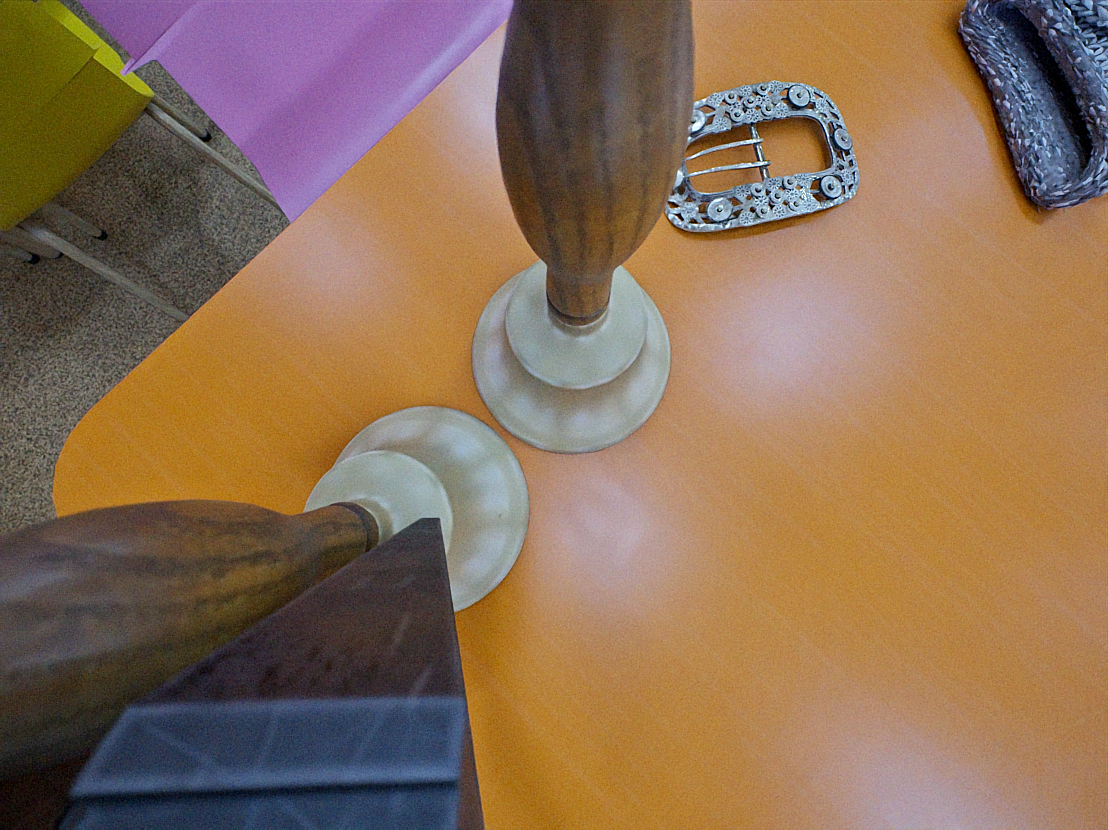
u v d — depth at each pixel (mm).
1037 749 174
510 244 198
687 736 175
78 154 622
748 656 178
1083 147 198
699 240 198
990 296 195
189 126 952
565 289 99
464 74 208
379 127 518
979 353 192
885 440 188
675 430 188
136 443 188
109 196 990
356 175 202
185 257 973
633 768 173
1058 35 188
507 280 196
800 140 204
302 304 195
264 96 436
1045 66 202
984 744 174
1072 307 194
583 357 134
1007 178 201
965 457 187
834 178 193
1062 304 194
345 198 201
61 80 552
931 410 189
